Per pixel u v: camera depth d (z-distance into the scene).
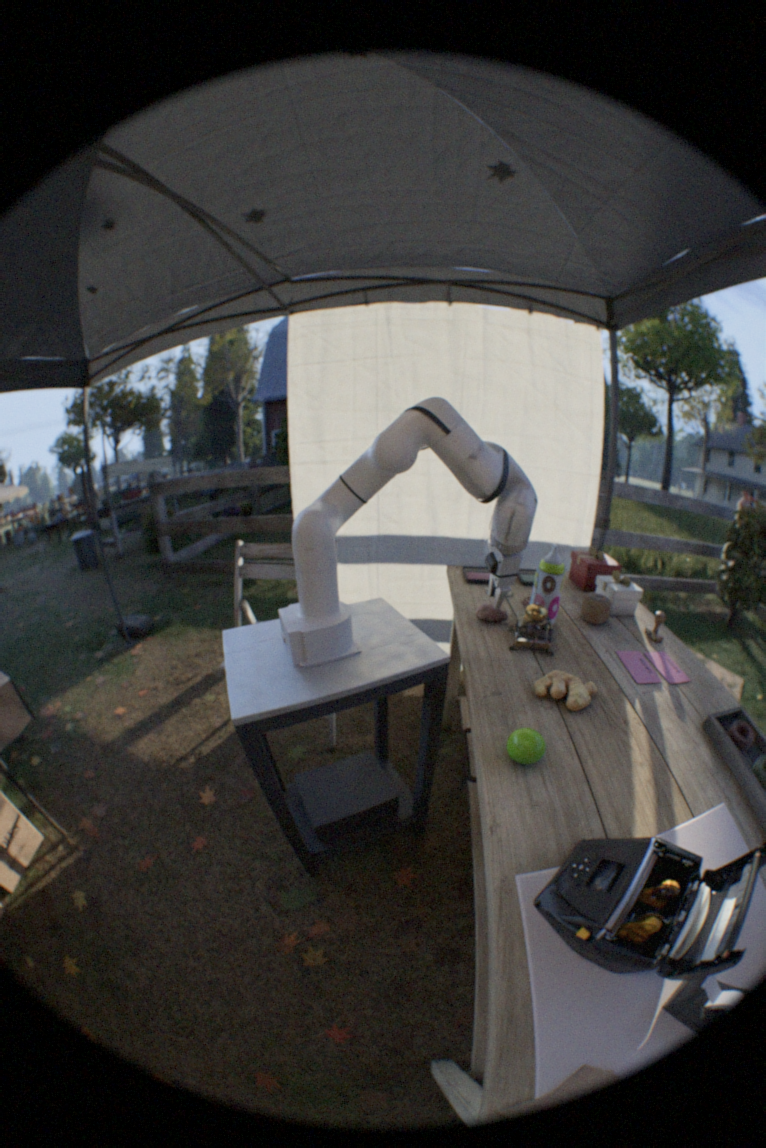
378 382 1.256
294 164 0.401
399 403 1.296
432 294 1.062
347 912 0.684
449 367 1.201
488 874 0.283
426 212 0.670
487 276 0.990
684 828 0.251
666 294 0.568
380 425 1.337
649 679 0.560
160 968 0.336
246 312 1.114
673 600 2.640
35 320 0.534
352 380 1.264
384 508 1.491
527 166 0.362
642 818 0.294
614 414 1.140
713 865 0.175
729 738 0.332
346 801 0.854
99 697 1.433
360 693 0.581
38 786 0.759
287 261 0.920
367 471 0.635
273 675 0.588
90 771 0.970
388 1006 0.382
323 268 1.004
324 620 0.623
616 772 0.379
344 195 0.583
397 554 1.573
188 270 0.820
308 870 0.762
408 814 0.905
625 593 0.802
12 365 0.625
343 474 0.652
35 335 0.621
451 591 1.008
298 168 0.424
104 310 0.846
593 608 0.776
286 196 0.551
